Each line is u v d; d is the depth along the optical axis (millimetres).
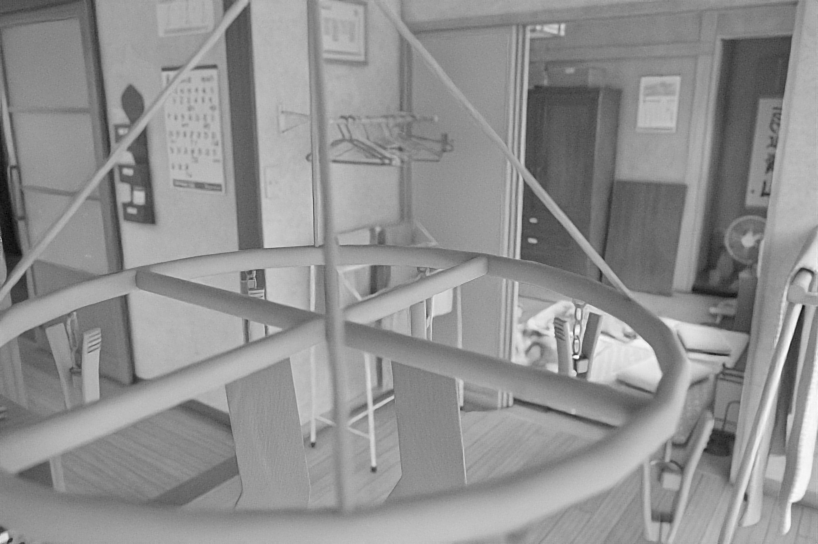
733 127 5541
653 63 5141
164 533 158
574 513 2426
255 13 2409
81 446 2899
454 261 448
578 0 2603
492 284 3123
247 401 477
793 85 2234
